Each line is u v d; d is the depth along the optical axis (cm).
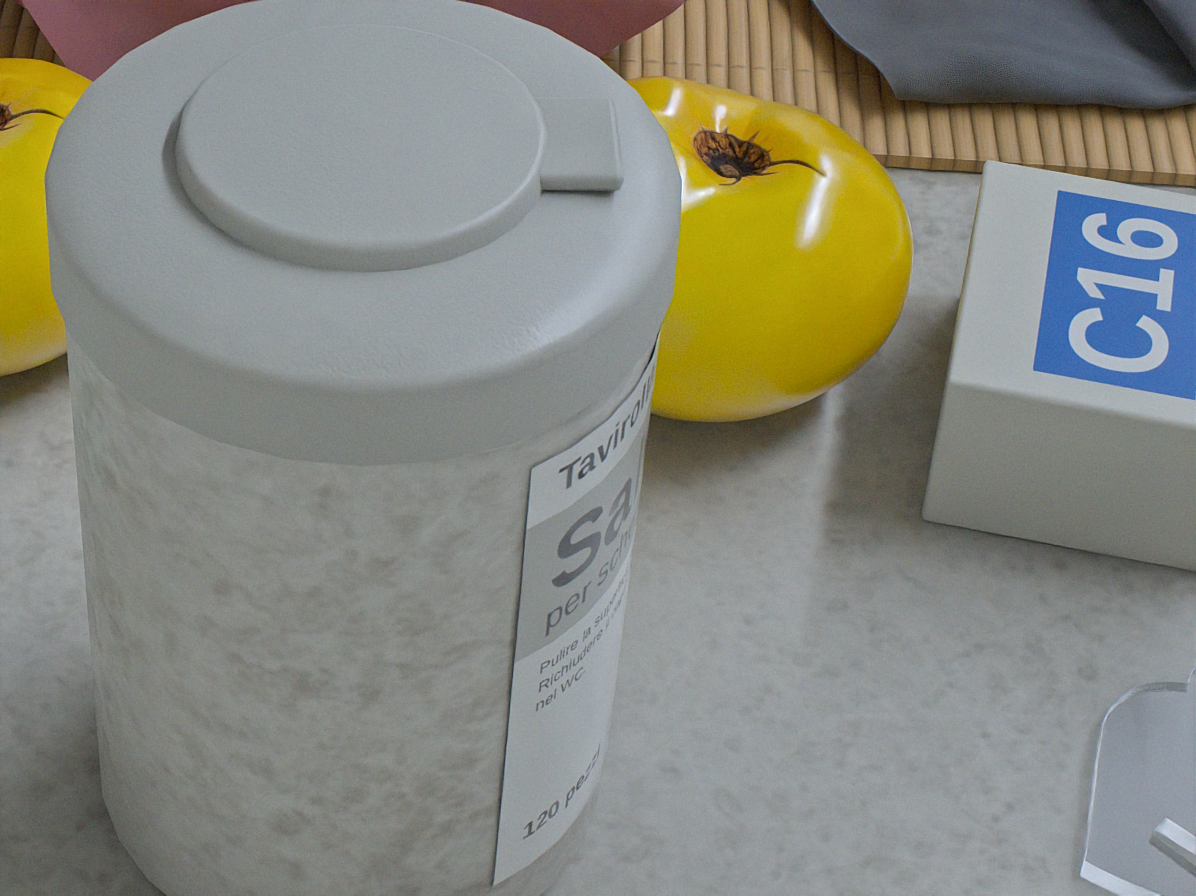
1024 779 65.3
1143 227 72.3
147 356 53.3
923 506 71.3
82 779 66.8
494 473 53.6
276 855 60.4
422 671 56.5
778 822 64.8
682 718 67.2
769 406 71.5
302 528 54.2
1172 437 67.4
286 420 52.3
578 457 54.6
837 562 70.6
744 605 69.7
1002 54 82.3
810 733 66.7
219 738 58.9
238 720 58.2
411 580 54.9
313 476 53.3
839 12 85.6
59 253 55.0
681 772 66.1
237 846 60.7
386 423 52.1
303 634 56.0
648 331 54.3
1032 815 64.5
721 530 71.6
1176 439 67.4
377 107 55.7
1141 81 82.2
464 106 55.6
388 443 52.4
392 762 58.1
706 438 74.0
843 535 71.3
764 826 64.8
